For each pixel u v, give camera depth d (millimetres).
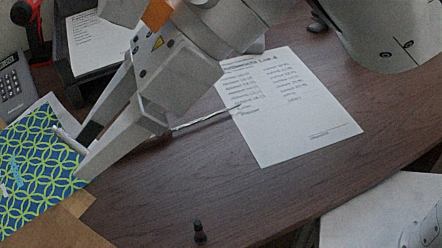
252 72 703
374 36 176
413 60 208
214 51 230
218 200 493
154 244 443
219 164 540
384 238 481
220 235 454
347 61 736
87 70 609
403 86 677
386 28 165
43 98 633
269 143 568
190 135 584
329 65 724
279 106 631
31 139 574
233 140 575
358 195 541
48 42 776
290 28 835
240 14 209
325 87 669
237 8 207
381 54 197
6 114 595
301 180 516
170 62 213
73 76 576
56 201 479
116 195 498
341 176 519
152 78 217
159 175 525
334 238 488
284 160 543
